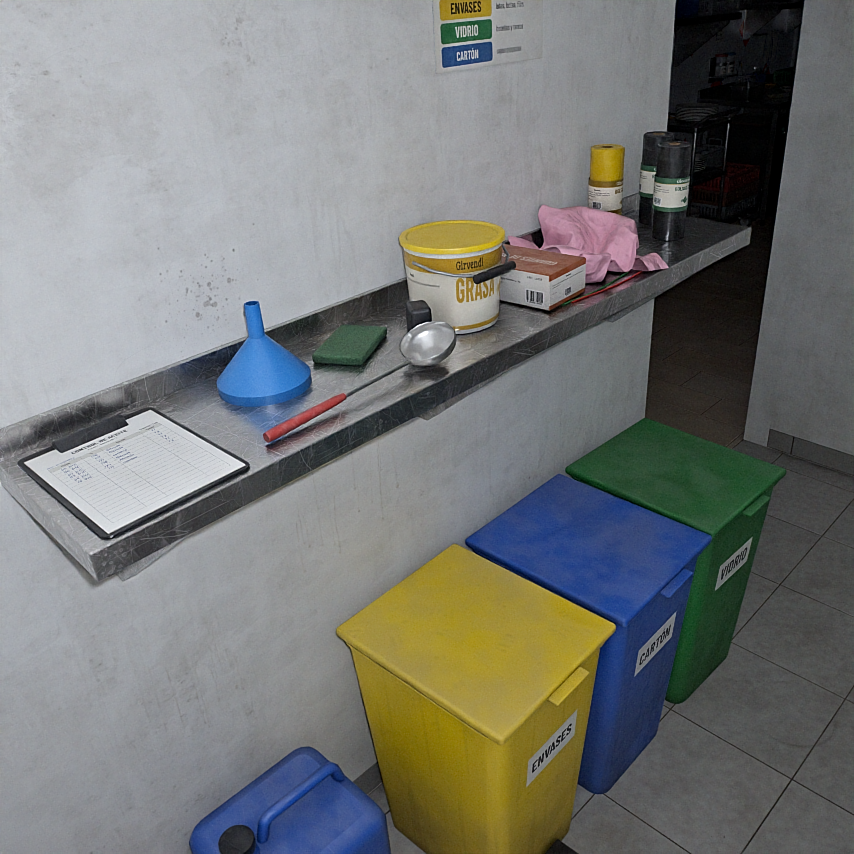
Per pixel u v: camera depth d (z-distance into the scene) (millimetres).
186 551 1329
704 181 5155
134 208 1087
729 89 6219
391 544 1709
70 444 1060
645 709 1886
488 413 1812
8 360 1029
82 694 1267
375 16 1267
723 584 1984
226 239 1204
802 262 2855
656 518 1825
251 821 1415
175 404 1169
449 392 1213
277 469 1017
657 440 2127
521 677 1433
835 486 2969
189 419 1125
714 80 6049
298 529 1499
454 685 1425
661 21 1824
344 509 1572
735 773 1931
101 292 1091
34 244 1008
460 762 1471
